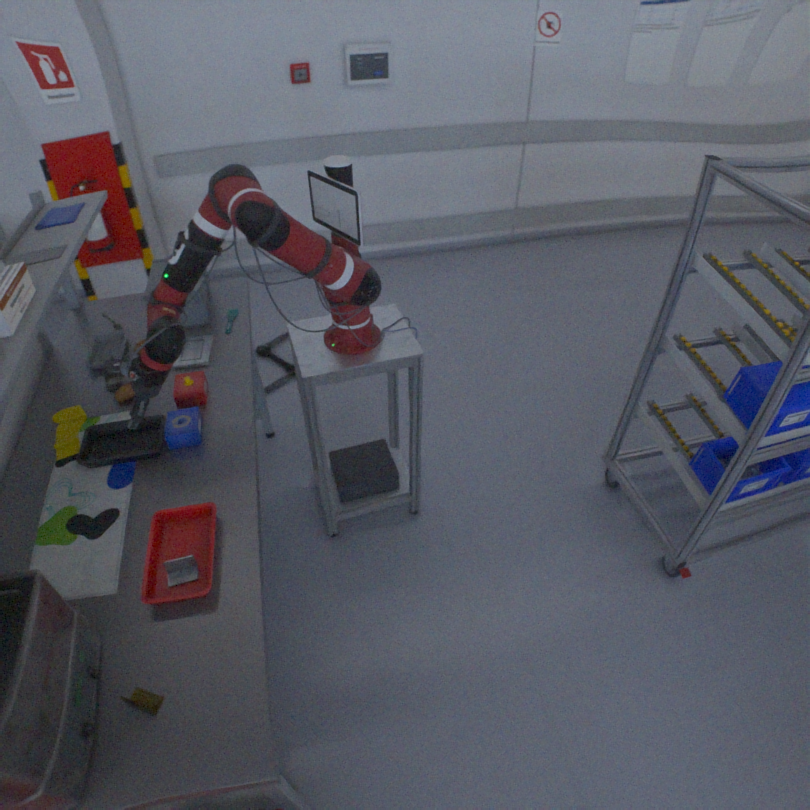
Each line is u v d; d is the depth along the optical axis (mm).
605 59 3641
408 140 3758
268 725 999
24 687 775
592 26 3458
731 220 4877
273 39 3136
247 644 1121
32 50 2534
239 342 1938
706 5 3530
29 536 1315
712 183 1578
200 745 964
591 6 3364
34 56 2548
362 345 1835
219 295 2188
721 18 3606
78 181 2904
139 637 1127
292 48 3202
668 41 3618
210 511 1355
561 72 3660
